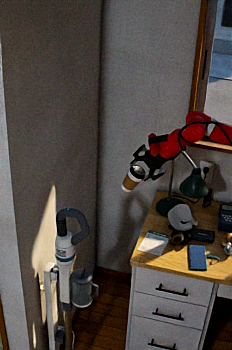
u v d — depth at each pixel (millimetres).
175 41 2126
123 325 2684
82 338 2598
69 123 2010
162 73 2222
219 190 2464
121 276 2955
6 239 1701
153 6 2069
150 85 2270
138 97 2319
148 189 2579
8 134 1470
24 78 1503
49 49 1650
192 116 1716
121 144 2481
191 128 1689
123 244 2827
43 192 1862
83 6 1894
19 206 1657
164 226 2306
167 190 2550
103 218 2765
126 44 2195
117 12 2127
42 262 1996
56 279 1941
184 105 2276
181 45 2128
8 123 1456
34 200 1785
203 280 2066
